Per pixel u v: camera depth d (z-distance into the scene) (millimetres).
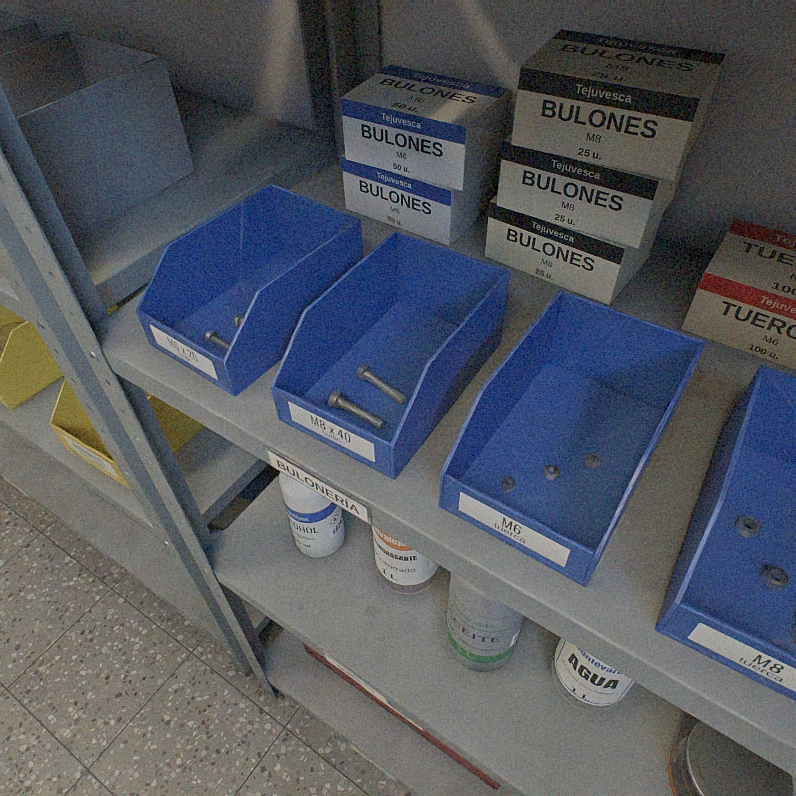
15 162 447
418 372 502
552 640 760
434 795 998
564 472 434
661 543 400
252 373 497
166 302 527
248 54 793
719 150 555
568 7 552
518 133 503
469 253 618
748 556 389
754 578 379
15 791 1118
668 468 440
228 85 847
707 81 443
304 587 811
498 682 728
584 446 449
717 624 328
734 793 588
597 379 488
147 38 880
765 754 340
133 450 721
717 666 349
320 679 1120
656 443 392
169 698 1217
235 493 938
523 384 471
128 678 1244
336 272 530
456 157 561
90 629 1313
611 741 685
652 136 456
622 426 461
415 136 569
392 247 516
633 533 405
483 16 598
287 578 820
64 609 1343
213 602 1011
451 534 407
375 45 677
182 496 763
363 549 847
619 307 558
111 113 624
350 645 760
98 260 620
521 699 715
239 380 488
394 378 498
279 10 726
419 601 796
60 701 1218
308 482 458
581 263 550
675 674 346
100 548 1305
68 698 1221
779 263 498
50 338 591
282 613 788
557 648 707
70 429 960
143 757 1150
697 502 417
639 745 682
